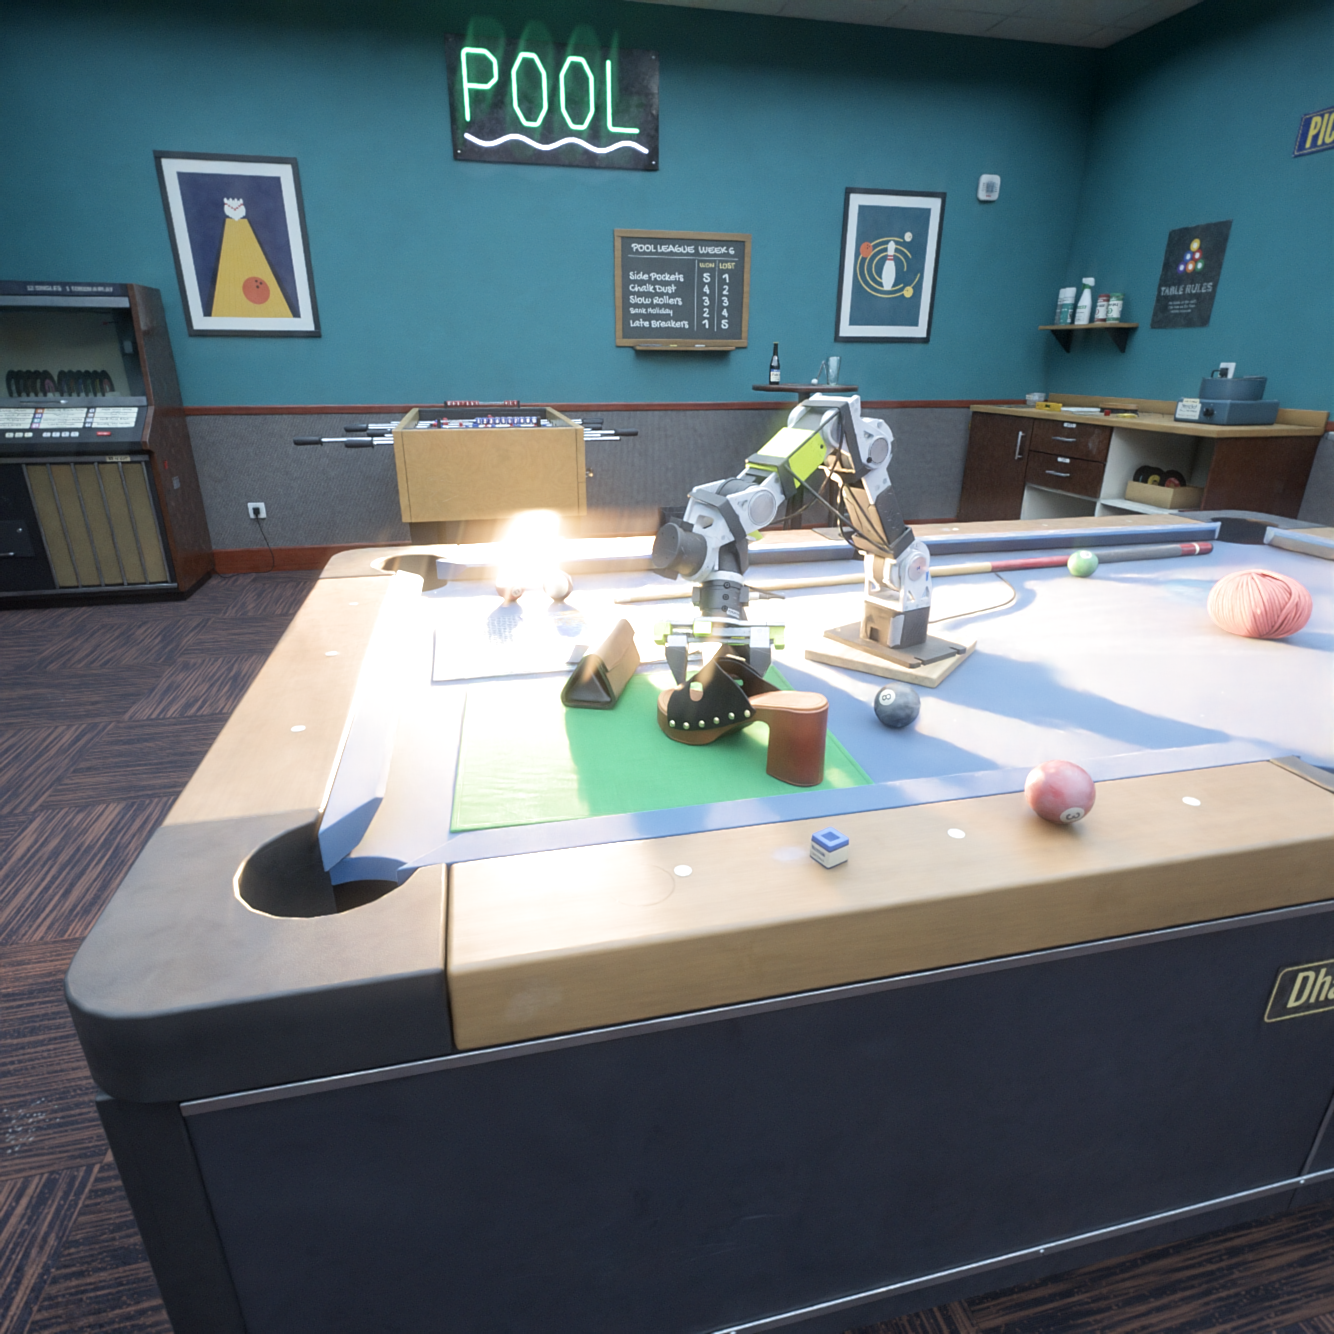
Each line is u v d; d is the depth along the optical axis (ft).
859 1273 2.667
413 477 10.499
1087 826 2.355
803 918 1.978
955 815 2.408
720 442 16.650
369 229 13.932
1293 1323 3.508
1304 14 11.957
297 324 14.170
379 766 2.682
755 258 15.533
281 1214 2.014
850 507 3.751
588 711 3.416
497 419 10.622
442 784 2.852
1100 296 15.623
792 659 4.042
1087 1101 2.616
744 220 15.247
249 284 13.800
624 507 16.676
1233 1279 3.675
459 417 14.361
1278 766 2.725
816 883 2.095
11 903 6.144
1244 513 7.078
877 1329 3.480
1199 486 13.385
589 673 3.471
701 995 1.987
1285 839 2.299
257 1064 1.764
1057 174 16.274
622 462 16.339
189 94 12.743
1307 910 2.507
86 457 12.459
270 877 2.273
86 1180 4.090
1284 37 12.265
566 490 11.007
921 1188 2.579
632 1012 1.955
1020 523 6.641
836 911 1.998
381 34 13.023
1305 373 12.356
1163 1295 3.611
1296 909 2.493
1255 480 12.200
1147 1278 3.677
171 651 11.349
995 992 2.327
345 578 4.920
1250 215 13.009
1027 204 16.351
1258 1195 3.061
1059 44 15.411
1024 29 14.749
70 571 12.987
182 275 13.522
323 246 13.868
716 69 14.264
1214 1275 3.691
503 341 15.042
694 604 3.355
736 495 3.142
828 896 2.044
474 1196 2.144
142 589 13.336
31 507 12.557
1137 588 5.314
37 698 9.787
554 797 2.751
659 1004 1.966
